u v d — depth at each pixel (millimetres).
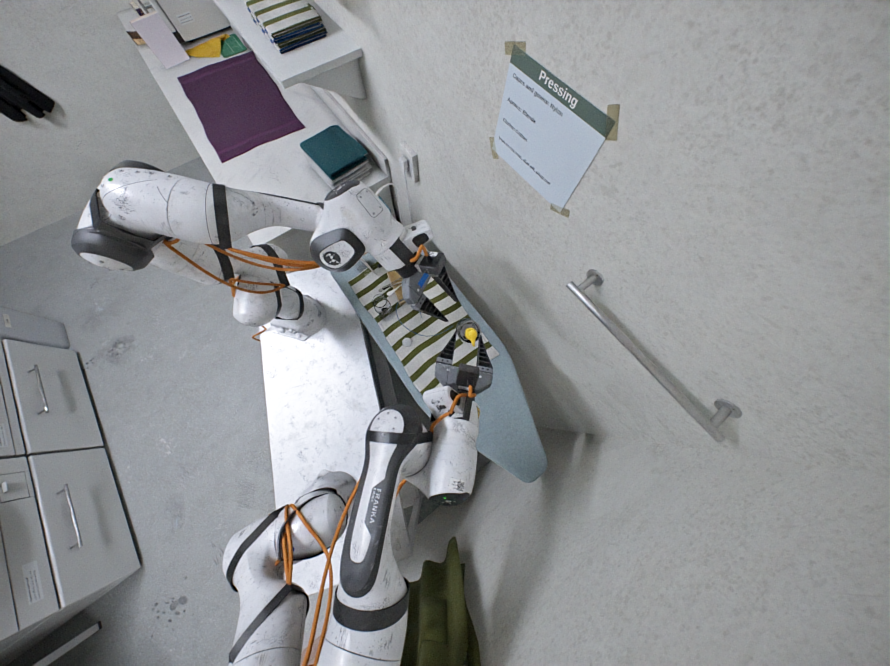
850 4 215
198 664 1369
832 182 269
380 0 659
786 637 305
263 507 1592
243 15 900
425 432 529
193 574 1487
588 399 931
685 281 440
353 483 956
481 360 713
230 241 531
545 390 1209
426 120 786
